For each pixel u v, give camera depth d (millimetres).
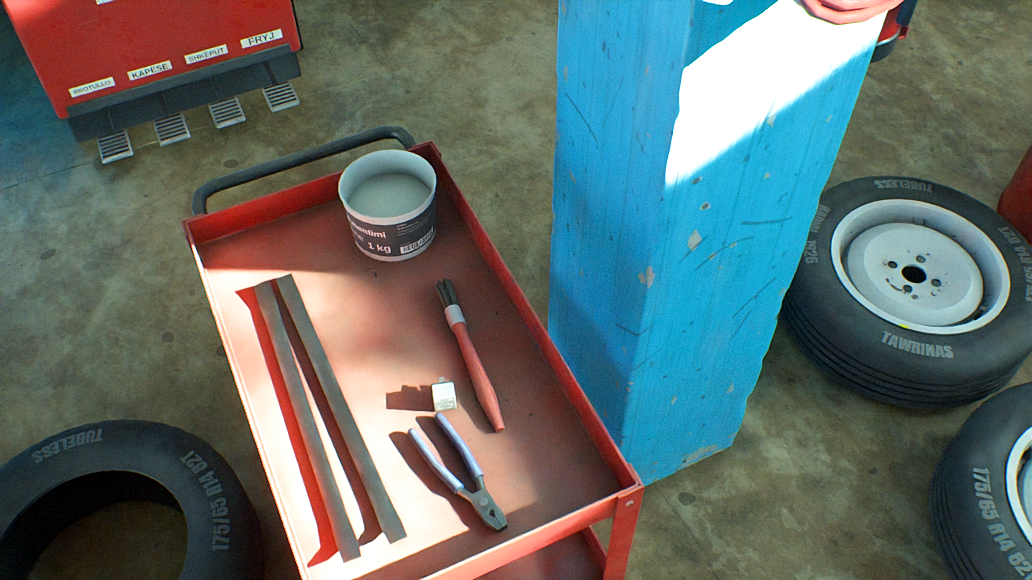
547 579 1348
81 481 1879
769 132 1177
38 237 2327
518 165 2469
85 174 2469
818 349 1998
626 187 1267
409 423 1186
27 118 2618
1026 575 1572
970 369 1855
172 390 2036
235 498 1691
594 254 1469
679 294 1379
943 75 2695
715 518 1834
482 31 2842
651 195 1204
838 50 1118
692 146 1130
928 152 2489
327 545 1083
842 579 1752
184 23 2320
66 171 2478
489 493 1111
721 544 1800
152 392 2033
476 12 2905
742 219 1301
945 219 2118
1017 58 2746
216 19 2351
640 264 1314
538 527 1042
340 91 2670
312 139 2543
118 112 2531
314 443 1160
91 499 1856
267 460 1143
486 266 1349
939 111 2594
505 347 1259
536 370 1235
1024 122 2564
